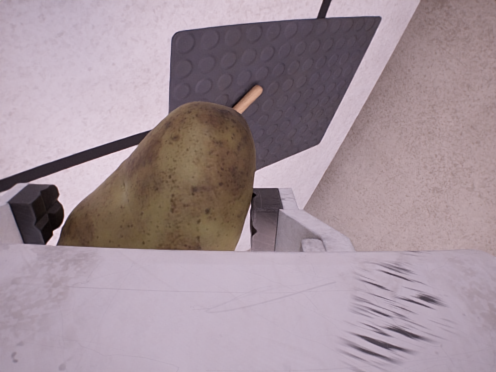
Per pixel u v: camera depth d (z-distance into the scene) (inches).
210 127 3.60
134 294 2.12
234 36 11.86
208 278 2.29
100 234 3.77
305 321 1.99
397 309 2.07
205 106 3.77
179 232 3.54
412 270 2.42
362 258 2.57
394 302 2.13
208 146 3.55
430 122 24.36
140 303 2.06
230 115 3.84
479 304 2.09
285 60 14.77
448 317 2.00
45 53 8.16
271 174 23.81
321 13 13.81
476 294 2.18
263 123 17.77
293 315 2.03
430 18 21.05
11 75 7.96
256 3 11.35
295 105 18.38
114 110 11.20
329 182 36.58
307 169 27.63
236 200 3.70
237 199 3.71
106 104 10.79
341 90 20.40
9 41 7.28
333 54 16.74
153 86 11.49
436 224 27.24
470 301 2.12
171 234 3.54
